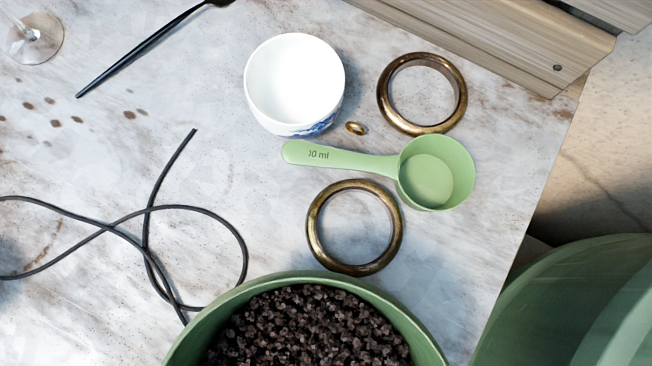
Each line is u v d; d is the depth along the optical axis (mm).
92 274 369
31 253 372
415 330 252
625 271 386
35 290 366
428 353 259
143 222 375
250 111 401
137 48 401
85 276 369
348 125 394
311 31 418
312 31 418
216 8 422
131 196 383
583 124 552
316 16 422
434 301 368
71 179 385
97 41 414
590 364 310
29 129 395
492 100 406
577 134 578
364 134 398
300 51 386
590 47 322
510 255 377
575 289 427
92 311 363
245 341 308
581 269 461
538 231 992
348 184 373
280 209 382
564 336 379
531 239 840
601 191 684
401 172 386
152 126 397
